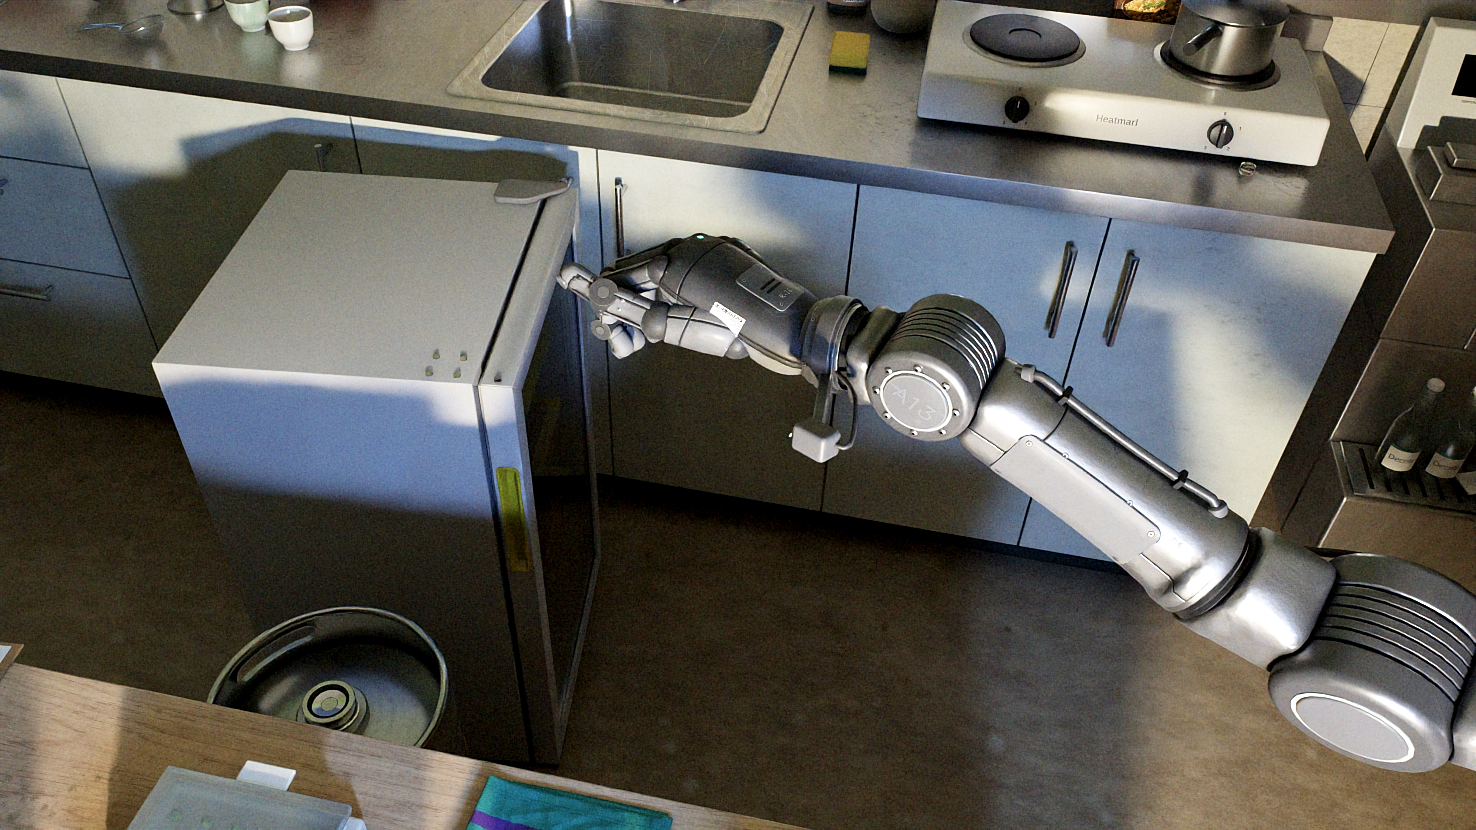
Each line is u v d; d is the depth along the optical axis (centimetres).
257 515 160.6
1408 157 205.8
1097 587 233.4
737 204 189.9
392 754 100.9
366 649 154.6
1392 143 210.6
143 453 253.5
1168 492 72.8
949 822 193.7
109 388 252.8
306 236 165.4
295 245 163.6
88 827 95.0
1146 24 200.3
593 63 229.7
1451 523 205.7
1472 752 65.9
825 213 187.6
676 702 209.7
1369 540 212.0
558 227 169.4
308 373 142.8
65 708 103.3
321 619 152.8
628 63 228.2
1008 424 72.4
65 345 246.7
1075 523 74.8
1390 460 206.9
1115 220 177.9
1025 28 194.6
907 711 209.9
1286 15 179.6
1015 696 213.0
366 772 99.5
